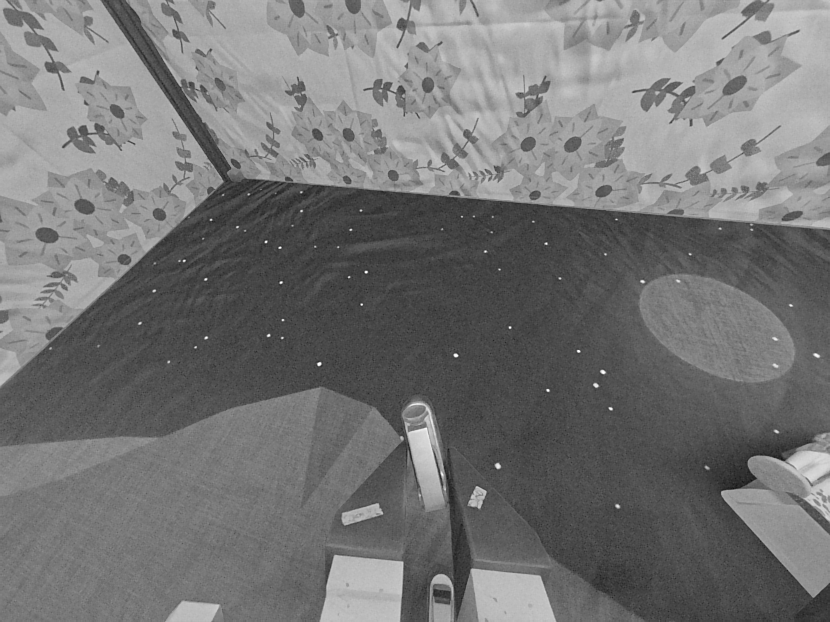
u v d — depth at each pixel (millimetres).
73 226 347
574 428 243
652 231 370
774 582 183
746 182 333
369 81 348
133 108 383
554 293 326
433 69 321
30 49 293
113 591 206
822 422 232
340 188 487
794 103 271
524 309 317
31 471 258
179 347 324
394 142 403
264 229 437
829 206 332
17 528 233
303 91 378
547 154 364
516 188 413
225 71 383
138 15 354
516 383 270
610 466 226
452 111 352
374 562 86
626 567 192
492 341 297
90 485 248
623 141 331
